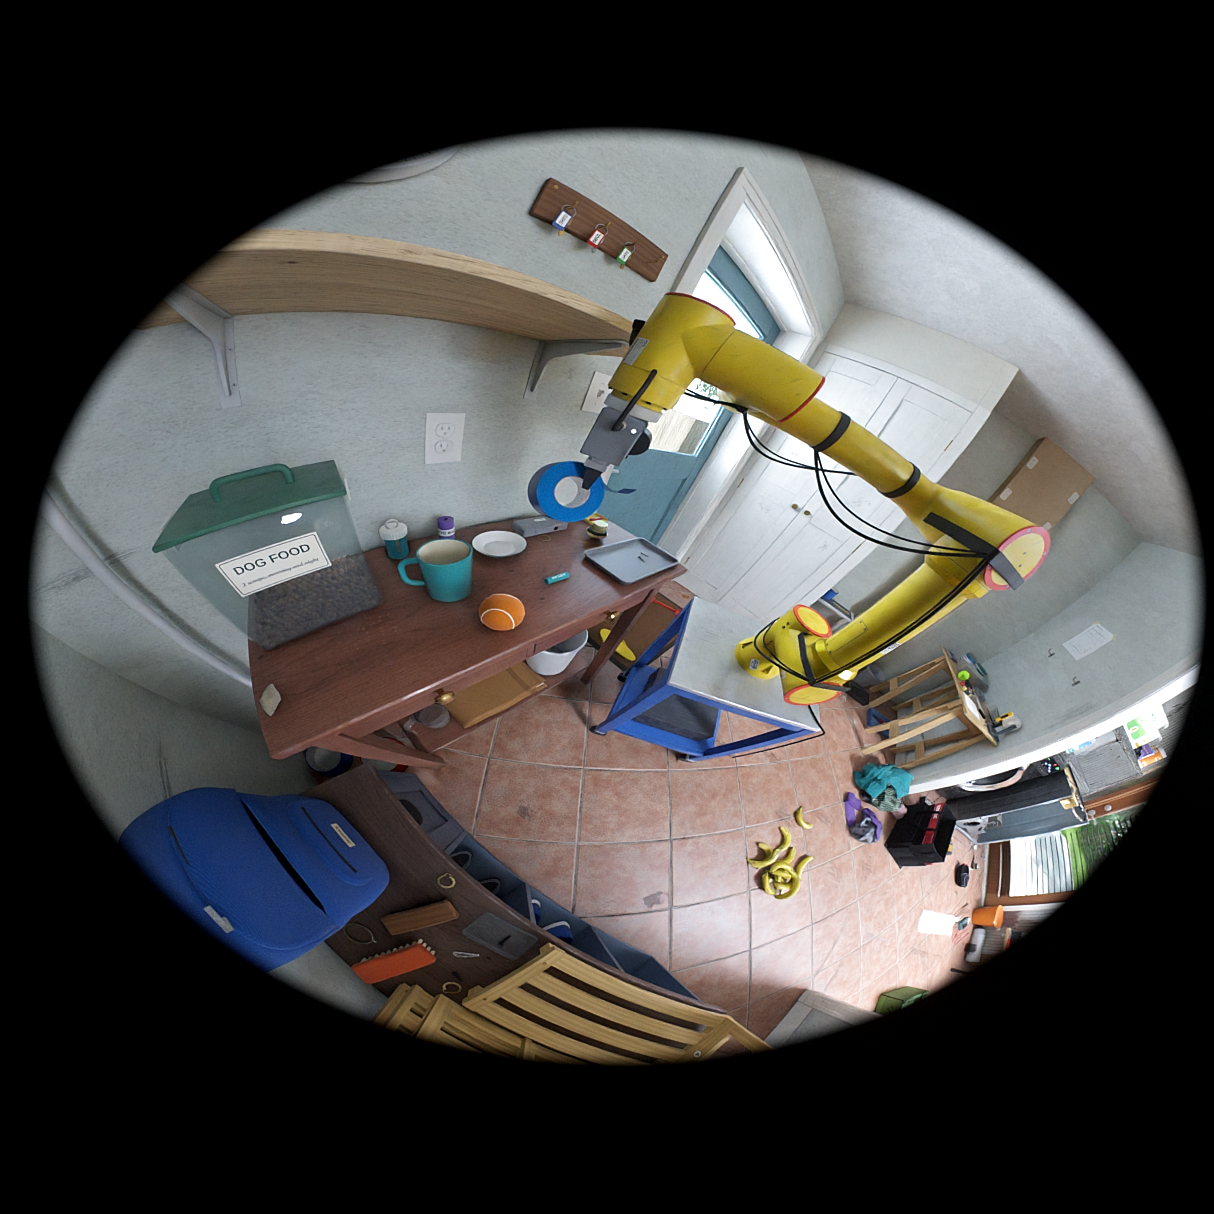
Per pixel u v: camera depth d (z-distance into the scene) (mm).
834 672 392
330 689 232
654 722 897
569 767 907
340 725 208
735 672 632
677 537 1748
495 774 803
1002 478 706
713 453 1315
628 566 613
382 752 363
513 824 668
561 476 314
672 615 1783
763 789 972
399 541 408
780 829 794
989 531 170
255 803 132
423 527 505
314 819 197
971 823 668
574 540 642
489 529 585
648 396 219
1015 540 141
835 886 521
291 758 479
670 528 1737
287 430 188
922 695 1505
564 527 663
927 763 956
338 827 224
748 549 1626
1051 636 627
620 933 373
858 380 745
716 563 1822
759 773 1042
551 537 626
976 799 704
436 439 373
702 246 189
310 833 164
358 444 287
